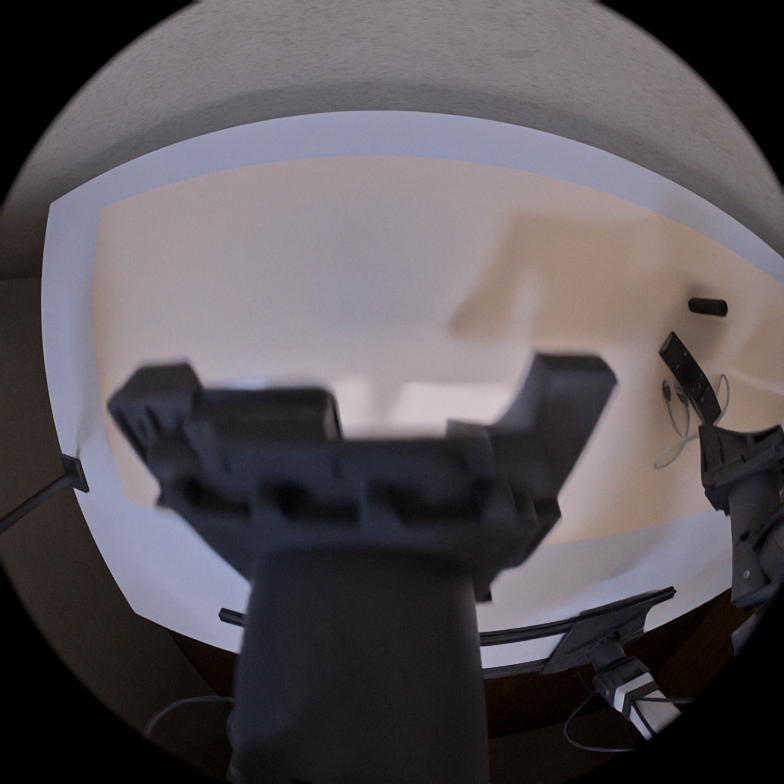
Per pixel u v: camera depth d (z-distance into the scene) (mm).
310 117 247
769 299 269
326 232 278
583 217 268
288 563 56
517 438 58
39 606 604
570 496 343
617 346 299
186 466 53
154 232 272
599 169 252
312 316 297
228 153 254
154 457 54
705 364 300
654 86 130
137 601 434
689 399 312
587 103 202
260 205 270
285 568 56
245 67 176
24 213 257
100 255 275
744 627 85
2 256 376
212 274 286
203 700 169
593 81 164
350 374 310
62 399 324
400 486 55
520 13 107
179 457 55
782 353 289
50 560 816
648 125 194
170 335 301
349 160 260
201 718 1559
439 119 248
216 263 284
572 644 397
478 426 116
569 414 70
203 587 397
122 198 259
